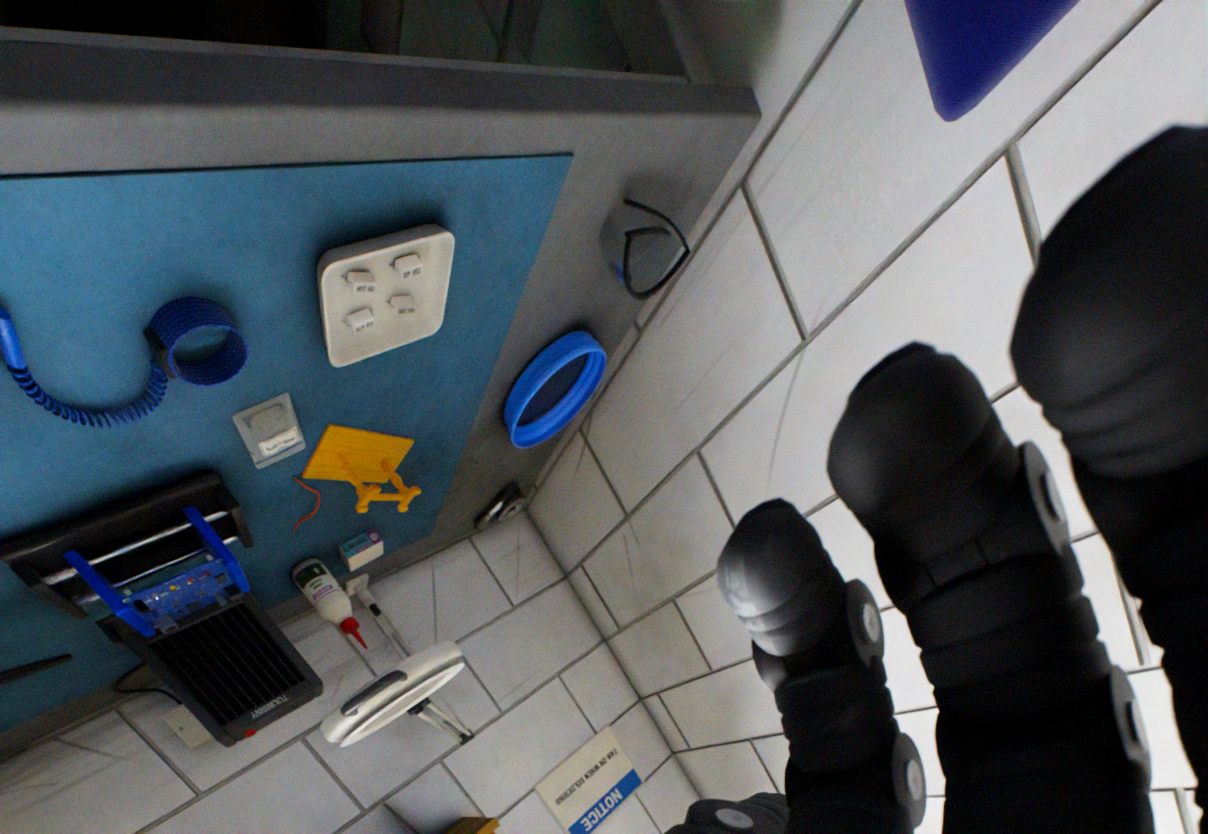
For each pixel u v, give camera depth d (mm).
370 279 367
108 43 249
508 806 1083
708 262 619
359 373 457
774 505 61
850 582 63
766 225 561
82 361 307
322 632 911
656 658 1152
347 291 372
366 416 516
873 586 720
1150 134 378
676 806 1335
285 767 868
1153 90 367
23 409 311
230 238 297
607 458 905
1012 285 467
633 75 438
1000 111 416
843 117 476
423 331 440
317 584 715
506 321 519
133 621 446
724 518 817
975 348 508
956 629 55
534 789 1121
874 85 452
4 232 237
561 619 1180
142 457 395
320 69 272
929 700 766
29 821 702
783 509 60
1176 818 637
